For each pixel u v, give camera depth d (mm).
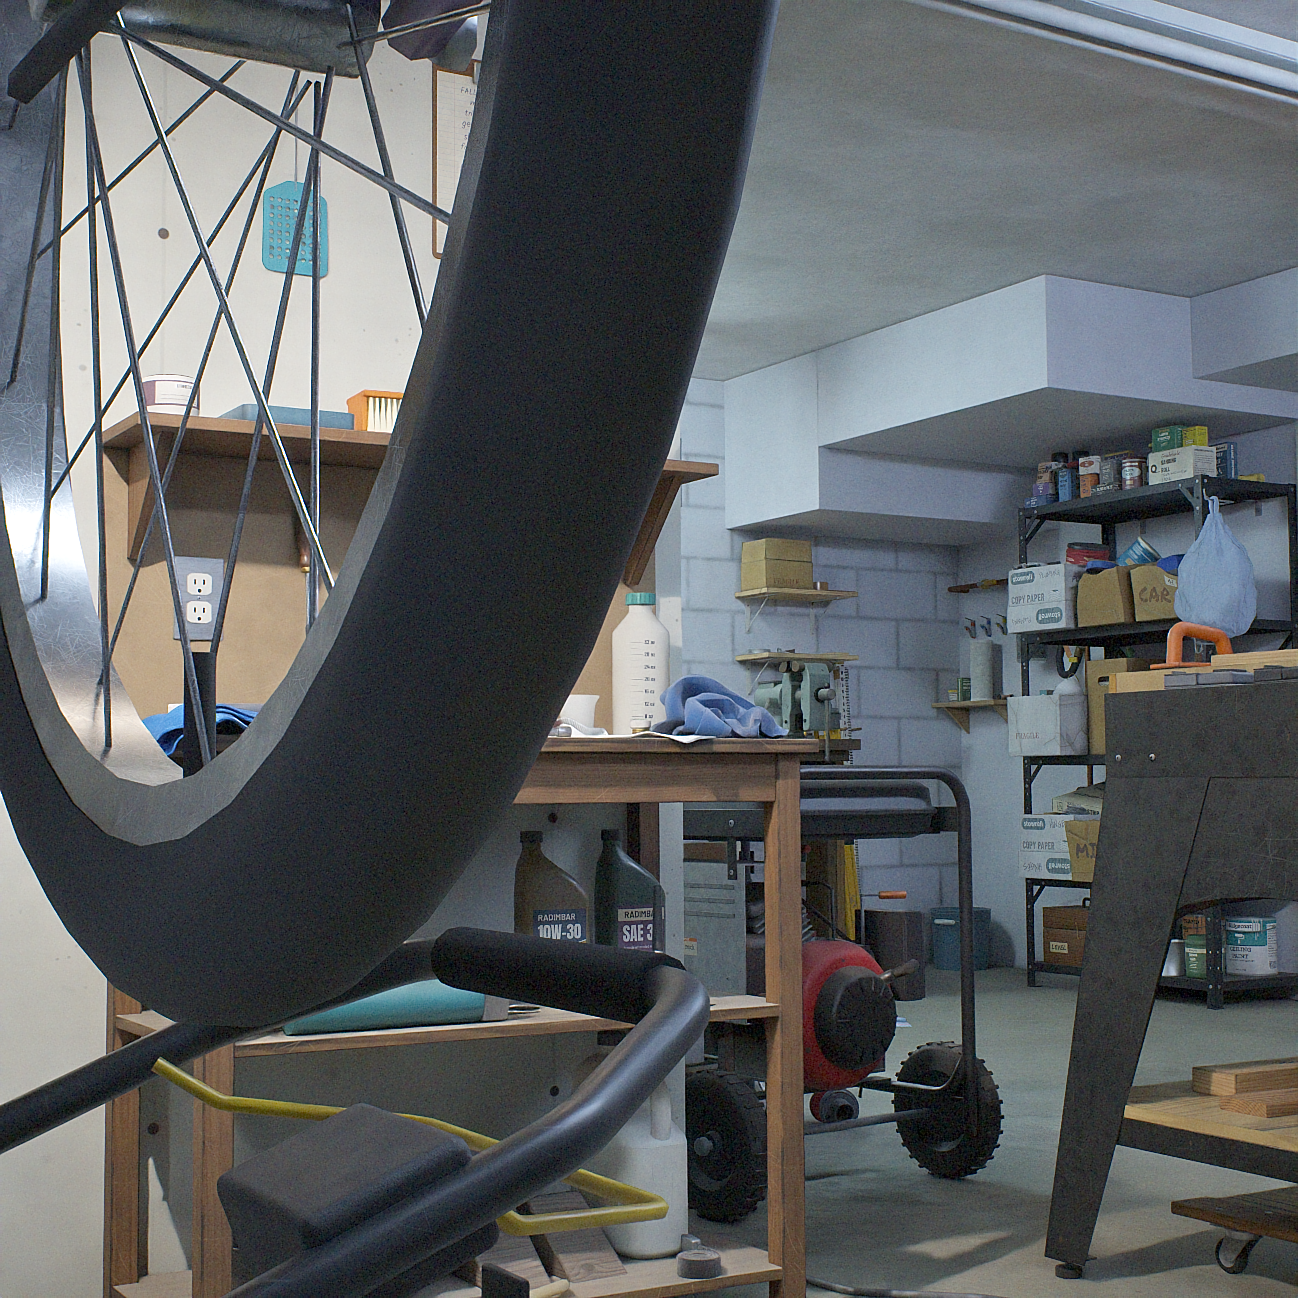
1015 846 7999
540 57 285
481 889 2934
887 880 8073
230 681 2750
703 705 2759
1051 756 7161
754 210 5505
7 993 2581
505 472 303
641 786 2597
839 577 8051
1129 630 6840
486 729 326
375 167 2924
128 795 482
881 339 6941
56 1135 2600
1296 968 6742
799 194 5359
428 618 320
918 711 8211
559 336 292
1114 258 6031
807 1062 3492
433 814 340
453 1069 2892
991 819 8132
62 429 641
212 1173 2270
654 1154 2711
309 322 2855
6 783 560
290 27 484
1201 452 6642
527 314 294
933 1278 2954
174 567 458
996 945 8081
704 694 2761
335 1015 2383
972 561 8288
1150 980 2863
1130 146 4974
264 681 2775
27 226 655
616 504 304
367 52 496
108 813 493
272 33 483
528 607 311
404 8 495
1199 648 6554
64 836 513
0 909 2583
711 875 3499
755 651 7698
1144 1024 2862
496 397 300
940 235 5767
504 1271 884
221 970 410
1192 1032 5860
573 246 287
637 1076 718
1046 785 7851
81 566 611
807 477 7307
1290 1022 6090
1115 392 6334
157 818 457
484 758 331
